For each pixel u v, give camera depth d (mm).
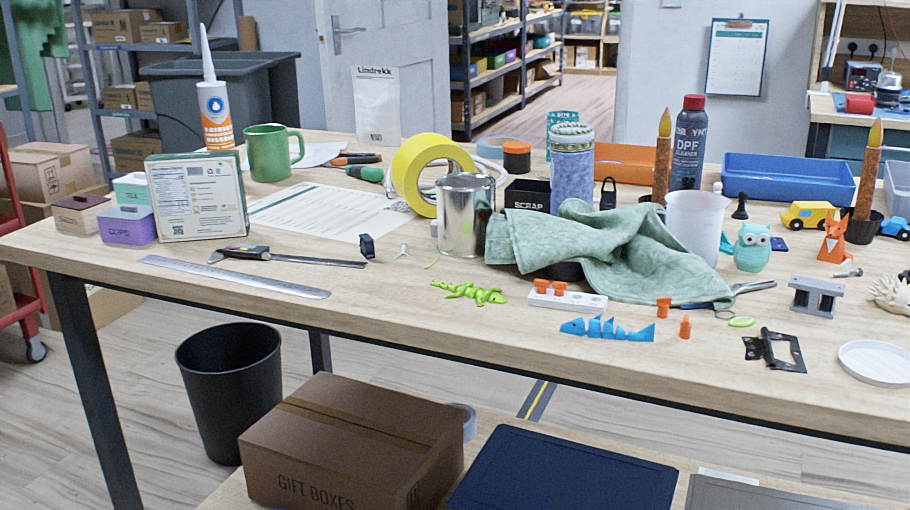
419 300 881
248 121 2966
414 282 930
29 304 2377
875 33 2744
